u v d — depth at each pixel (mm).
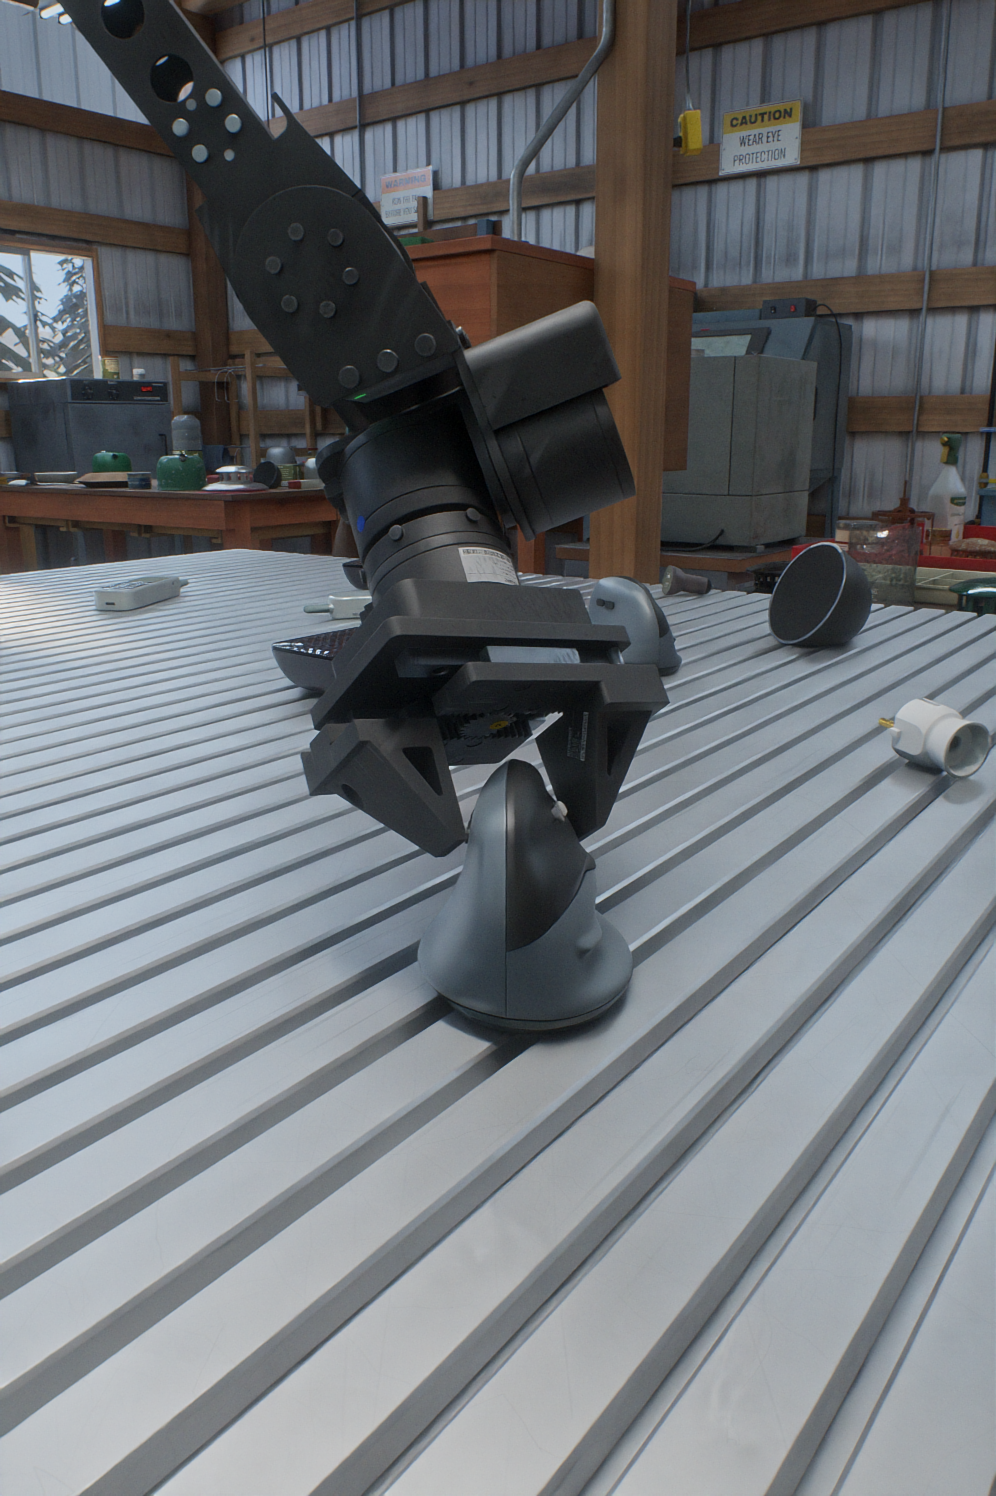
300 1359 237
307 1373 221
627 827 533
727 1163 286
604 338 394
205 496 3327
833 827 530
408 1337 230
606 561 1835
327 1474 199
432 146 5508
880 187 4268
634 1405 221
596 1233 270
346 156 5829
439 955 358
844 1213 266
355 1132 299
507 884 337
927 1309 237
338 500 440
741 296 4668
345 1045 342
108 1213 272
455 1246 257
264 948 407
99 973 388
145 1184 280
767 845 507
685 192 4751
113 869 482
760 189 4570
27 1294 241
